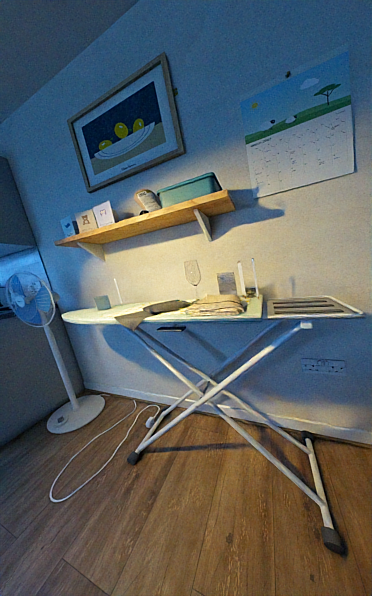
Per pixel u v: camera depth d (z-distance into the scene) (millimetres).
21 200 1232
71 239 905
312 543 523
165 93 741
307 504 608
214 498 656
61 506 689
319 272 699
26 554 573
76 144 942
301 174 643
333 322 721
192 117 735
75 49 829
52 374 1269
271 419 908
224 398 1001
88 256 1129
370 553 493
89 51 827
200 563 513
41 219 1207
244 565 500
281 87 609
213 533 568
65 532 614
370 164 580
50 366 1264
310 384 811
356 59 539
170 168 816
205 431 937
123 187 926
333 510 586
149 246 951
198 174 778
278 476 699
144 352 1144
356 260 649
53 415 1182
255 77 634
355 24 524
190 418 1034
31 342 1183
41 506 698
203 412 1052
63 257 1215
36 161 1103
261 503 626
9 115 1092
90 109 872
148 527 601
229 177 737
